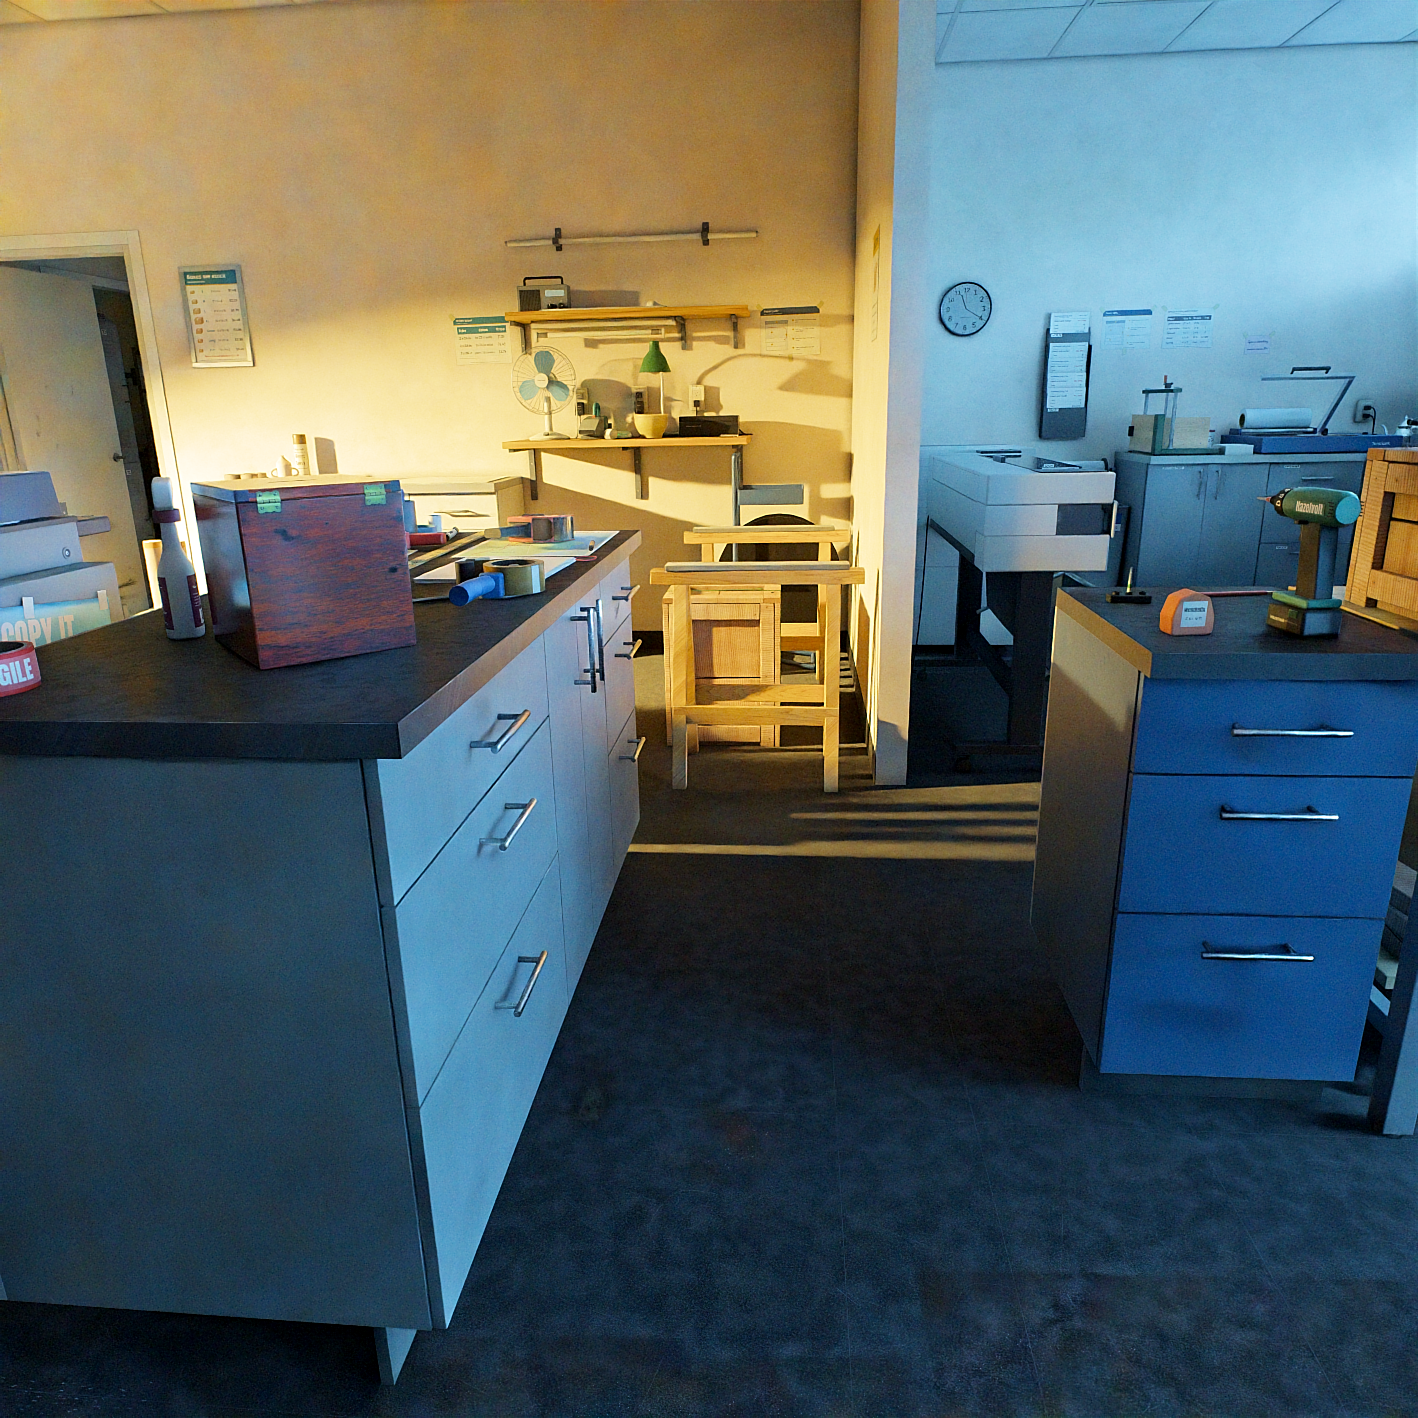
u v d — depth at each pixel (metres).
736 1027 2.048
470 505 4.690
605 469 5.046
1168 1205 1.569
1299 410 5.744
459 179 4.719
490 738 1.436
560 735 1.868
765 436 4.929
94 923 1.137
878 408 3.309
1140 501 5.610
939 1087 1.854
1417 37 5.277
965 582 4.413
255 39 4.625
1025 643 3.269
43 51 4.722
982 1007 2.097
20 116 4.815
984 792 3.252
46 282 5.580
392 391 5.031
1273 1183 1.608
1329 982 1.639
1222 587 1.983
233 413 5.137
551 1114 1.806
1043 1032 2.009
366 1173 1.205
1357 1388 1.270
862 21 4.232
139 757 1.070
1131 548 5.757
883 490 3.104
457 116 4.641
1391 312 5.713
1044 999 2.120
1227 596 1.892
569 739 1.943
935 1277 1.450
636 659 5.084
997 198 5.732
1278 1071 1.694
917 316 2.914
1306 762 1.538
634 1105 1.825
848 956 2.303
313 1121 1.189
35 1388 1.309
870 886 2.635
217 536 1.281
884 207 3.122
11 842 1.116
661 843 2.924
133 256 4.950
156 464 9.131
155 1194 1.245
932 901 2.548
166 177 4.835
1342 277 5.685
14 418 5.359
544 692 1.746
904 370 2.960
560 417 4.993
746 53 4.460
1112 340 5.890
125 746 1.054
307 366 5.034
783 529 4.259
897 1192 1.609
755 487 4.858
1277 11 4.891
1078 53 5.441
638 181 4.651
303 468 5.081
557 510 5.128
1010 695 3.362
